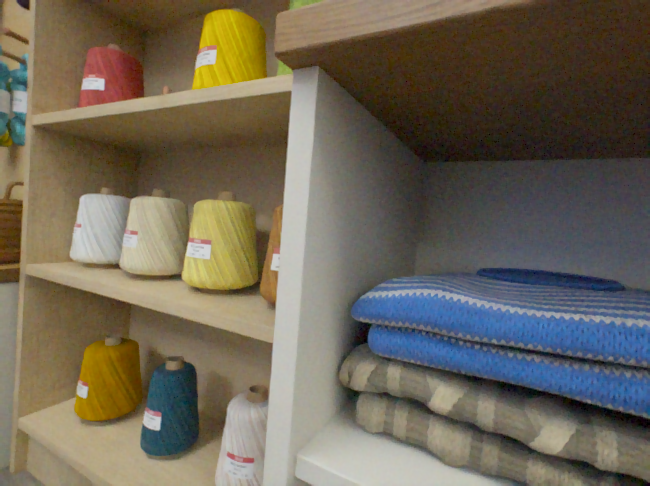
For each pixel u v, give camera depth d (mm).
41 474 708
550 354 242
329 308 295
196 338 794
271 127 565
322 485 254
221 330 758
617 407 210
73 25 742
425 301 257
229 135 643
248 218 572
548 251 473
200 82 536
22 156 1154
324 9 219
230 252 547
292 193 255
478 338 240
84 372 710
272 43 693
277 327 261
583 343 215
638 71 222
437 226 542
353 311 285
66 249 766
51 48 712
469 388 259
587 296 292
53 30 712
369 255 369
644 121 306
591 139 369
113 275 657
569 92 259
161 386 622
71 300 784
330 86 262
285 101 439
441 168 539
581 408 251
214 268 538
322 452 269
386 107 319
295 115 253
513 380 236
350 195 312
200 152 789
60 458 674
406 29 196
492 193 505
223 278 540
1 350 716
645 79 231
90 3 767
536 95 269
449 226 533
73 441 659
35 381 738
